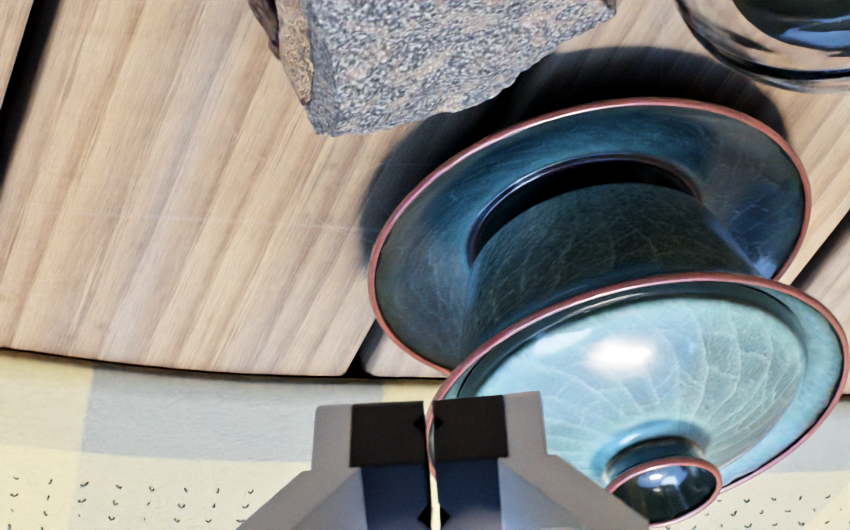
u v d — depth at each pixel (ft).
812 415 1.562
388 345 1.750
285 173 1.540
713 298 1.415
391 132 1.524
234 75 1.445
